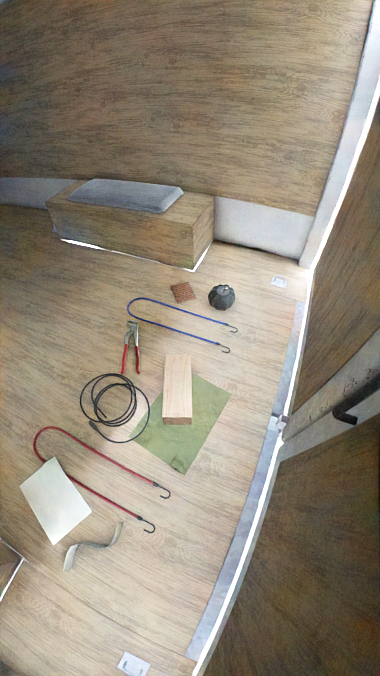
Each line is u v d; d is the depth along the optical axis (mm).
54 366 906
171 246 1120
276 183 972
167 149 1041
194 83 784
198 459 703
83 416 790
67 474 682
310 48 564
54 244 1392
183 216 1028
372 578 153
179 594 497
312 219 1027
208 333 969
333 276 701
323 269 880
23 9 664
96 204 1143
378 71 508
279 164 907
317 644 158
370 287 405
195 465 693
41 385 860
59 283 1181
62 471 678
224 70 715
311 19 496
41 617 447
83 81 897
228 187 1075
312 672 136
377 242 417
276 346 922
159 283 1146
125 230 1156
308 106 705
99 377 874
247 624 316
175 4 578
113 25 680
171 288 1110
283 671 168
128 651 411
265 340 940
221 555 551
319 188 909
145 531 590
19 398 830
